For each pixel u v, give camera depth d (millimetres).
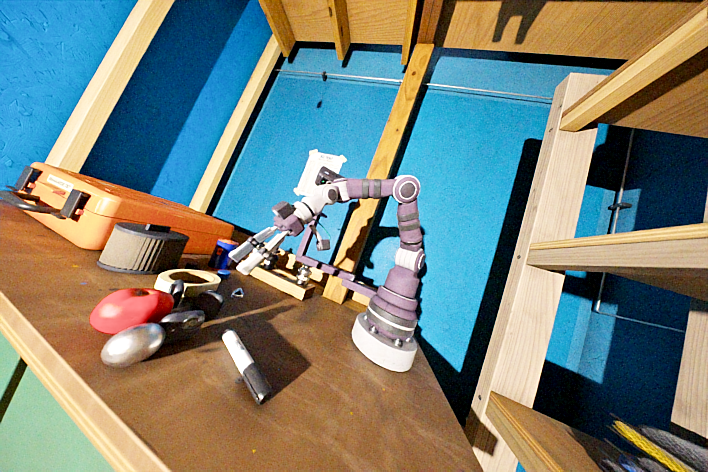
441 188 716
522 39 658
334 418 181
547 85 705
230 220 898
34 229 313
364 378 260
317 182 444
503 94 734
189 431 128
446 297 645
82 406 126
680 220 440
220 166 868
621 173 600
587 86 382
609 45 596
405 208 328
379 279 703
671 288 286
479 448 313
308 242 497
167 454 112
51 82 437
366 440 170
